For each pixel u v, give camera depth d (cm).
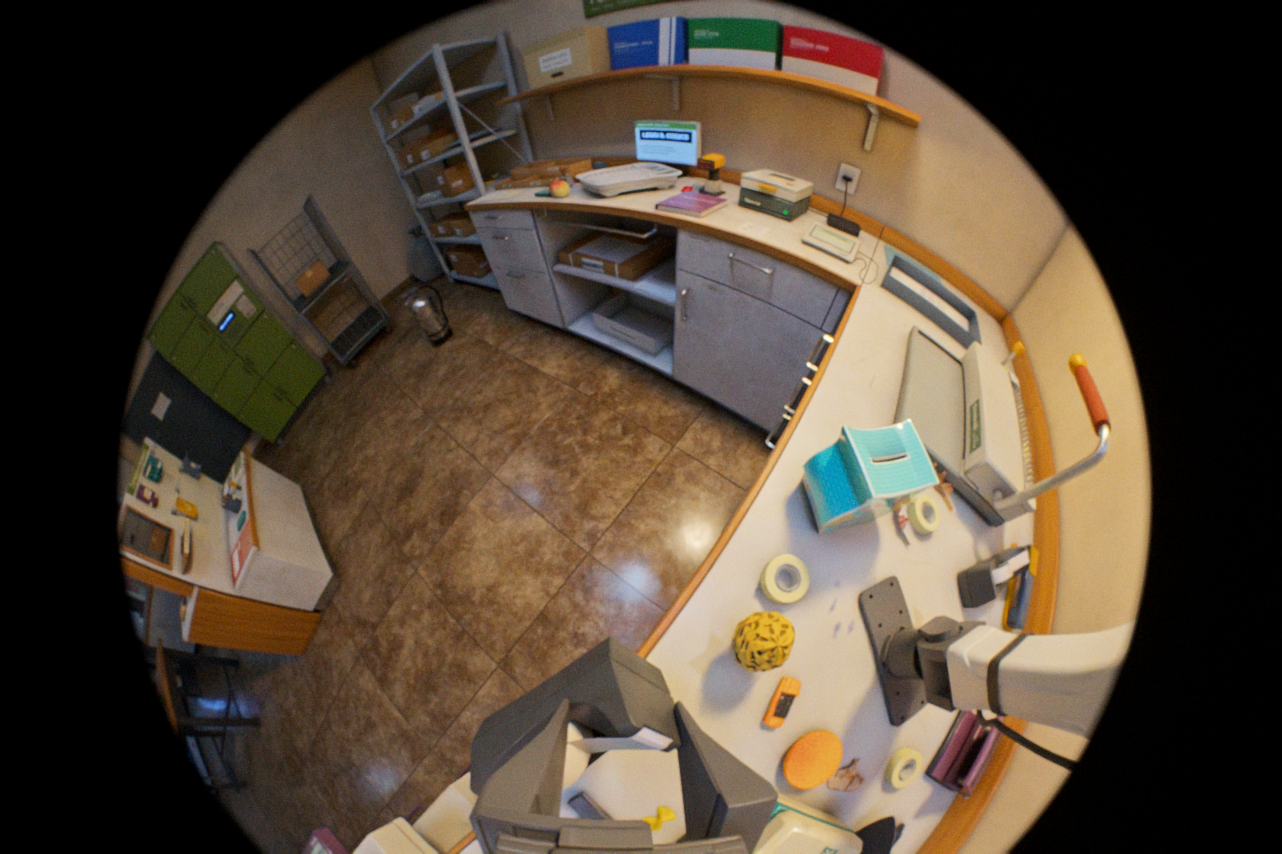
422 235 201.6
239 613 67.1
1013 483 25.4
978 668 12.4
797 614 32.6
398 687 108.0
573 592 122.9
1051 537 24.9
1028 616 24.6
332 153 75.8
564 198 88.8
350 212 138.0
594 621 118.2
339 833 62.8
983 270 48.7
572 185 97.1
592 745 13.9
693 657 31.9
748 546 36.1
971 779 13.1
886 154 42.4
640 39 32.3
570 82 53.6
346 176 106.2
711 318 101.8
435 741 98.5
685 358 128.8
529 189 103.2
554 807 9.4
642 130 77.6
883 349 47.9
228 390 107.8
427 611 122.0
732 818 7.2
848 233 71.0
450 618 120.6
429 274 231.9
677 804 25.1
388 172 136.3
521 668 112.0
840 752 23.9
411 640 116.9
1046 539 26.2
